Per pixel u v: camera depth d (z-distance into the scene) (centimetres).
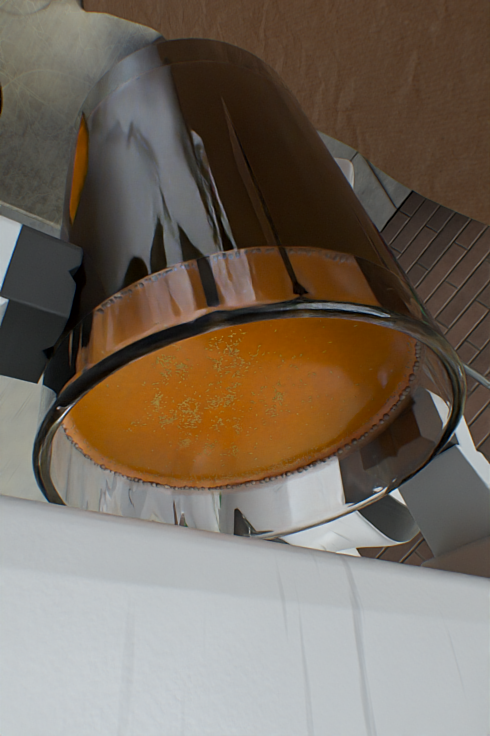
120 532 5.0
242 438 10.6
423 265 177.3
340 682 5.2
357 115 22.4
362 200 169.6
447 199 20.4
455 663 6.1
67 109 41.7
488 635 6.7
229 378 9.0
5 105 38.7
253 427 10.3
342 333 8.6
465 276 169.0
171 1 30.1
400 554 162.7
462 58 17.9
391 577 6.5
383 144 21.8
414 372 9.5
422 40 18.8
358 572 6.2
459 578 7.2
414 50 19.2
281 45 23.9
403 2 18.9
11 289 7.0
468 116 18.5
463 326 166.2
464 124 18.7
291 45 23.5
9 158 41.2
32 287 7.2
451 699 5.8
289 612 5.4
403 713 5.4
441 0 17.8
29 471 78.4
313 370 9.2
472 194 19.5
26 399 69.3
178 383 8.9
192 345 8.2
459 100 18.5
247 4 24.4
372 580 6.3
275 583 5.5
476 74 17.7
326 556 6.2
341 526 36.1
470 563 9.8
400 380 9.9
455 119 18.9
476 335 163.6
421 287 176.1
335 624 5.6
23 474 77.9
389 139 21.4
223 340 8.2
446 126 19.2
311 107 24.2
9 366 8.0
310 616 5.5
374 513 36.8
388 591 6.3
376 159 22.4
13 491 78.9
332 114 23.3
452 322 168.3
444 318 170.0
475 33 17.3
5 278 7.0
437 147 19.9
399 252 183.1
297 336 8.5
